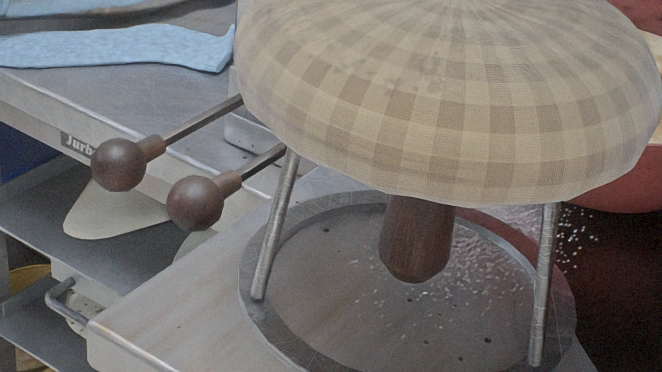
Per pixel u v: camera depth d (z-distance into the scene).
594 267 0.594
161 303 0.526
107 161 0.689
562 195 0.416
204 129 0.873
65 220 1.065
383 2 0.443
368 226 0.603
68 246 1.033
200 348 0.501
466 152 0.396
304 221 0.592
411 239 0.516
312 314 0.531
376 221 0.609
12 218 1.061
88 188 1.115
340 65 0.411
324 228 0.597
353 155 0.407
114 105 0.890
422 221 0.511
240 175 0.706
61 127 0.905
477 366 0.512
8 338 1.129
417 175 0.402
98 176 0.693
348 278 0.560
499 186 0.403
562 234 0.619
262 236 0.573
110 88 0.915
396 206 0.515
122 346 0.499
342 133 0.406
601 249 0.610
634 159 0.437
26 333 1.139
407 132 0.398
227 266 0.557
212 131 0.872
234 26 0.986
